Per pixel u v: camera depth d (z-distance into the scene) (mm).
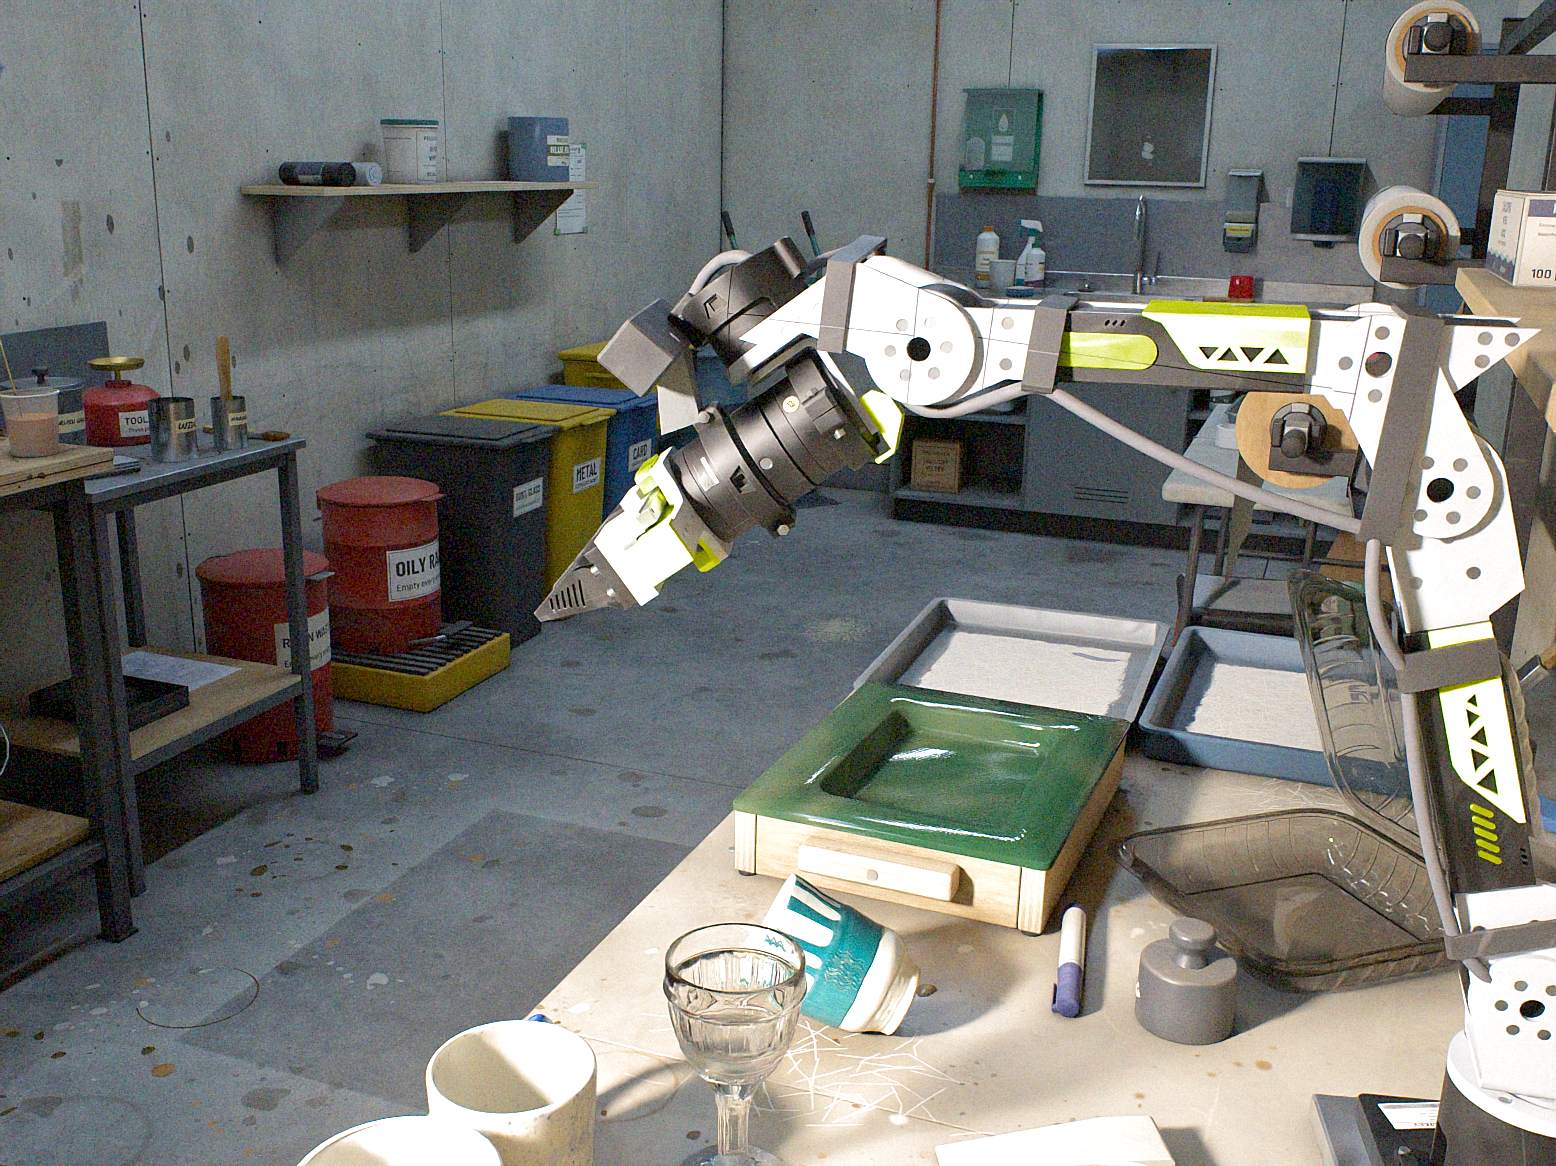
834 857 1119
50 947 2718
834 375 767
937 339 729
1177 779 1386
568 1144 764
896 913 1130
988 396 731
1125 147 5826
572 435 4524
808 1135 871
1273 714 1537
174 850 3105
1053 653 1715
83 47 3221
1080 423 5633
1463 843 719
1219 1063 948
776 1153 855
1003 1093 914
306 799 3362
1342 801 1344
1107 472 5643
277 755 3571
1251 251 5766
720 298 762
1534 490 1730
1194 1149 864
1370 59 5457
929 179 6107
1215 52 5626
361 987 2612
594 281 5508
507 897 2939
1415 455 679
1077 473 5685
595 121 5371
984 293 5798
